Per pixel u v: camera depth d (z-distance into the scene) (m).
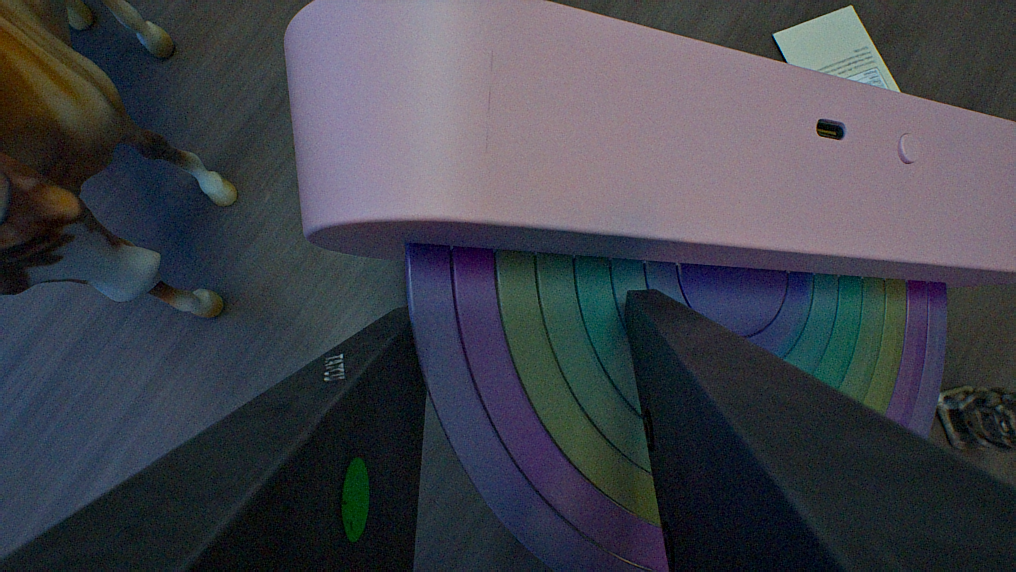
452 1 0.095
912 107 0.138
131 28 0.230
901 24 0.247
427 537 0.214
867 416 0.059
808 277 0.163
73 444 0.222
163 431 0.222
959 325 0.224
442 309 0.120
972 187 0.148
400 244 0.121
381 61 0.096
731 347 0.085
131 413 0.223
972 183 0.148
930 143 0.141
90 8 0.255
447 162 0.096
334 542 0.072
